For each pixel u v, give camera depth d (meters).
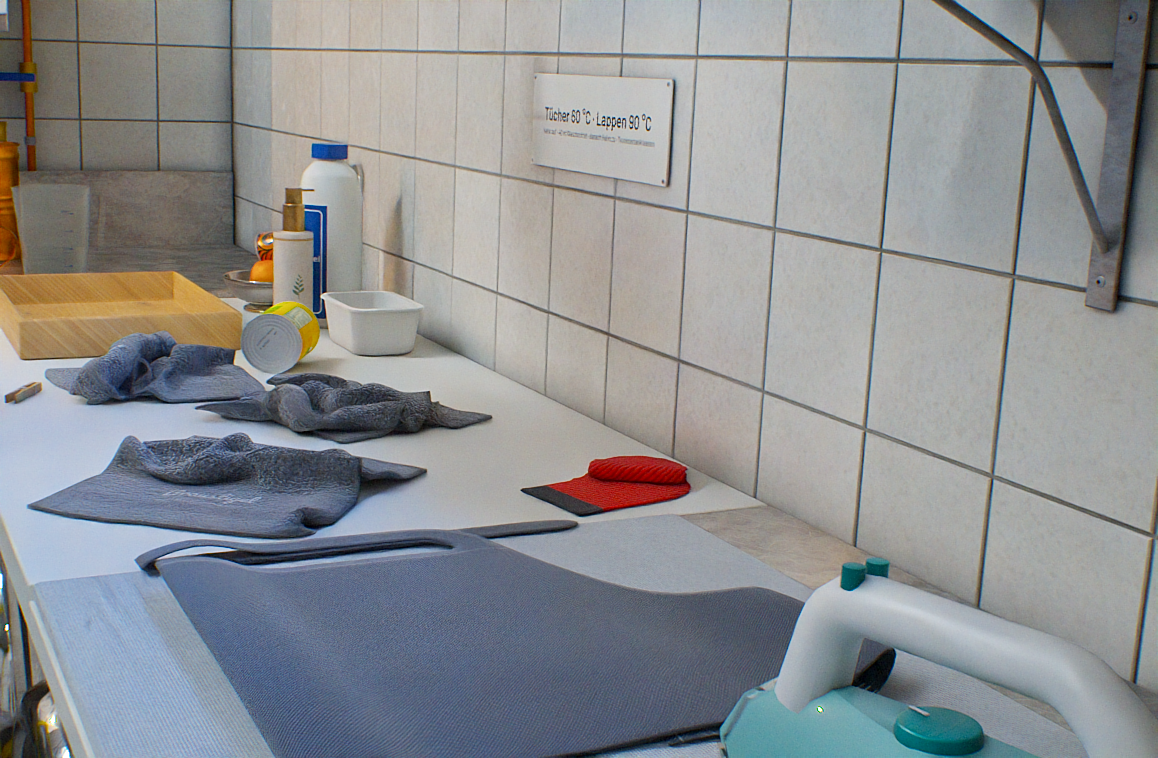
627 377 1.582
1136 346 0.960
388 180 2.215
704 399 1.444
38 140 2.880
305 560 1.139
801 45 1.267
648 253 1.525
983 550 1.104
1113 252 0.965
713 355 1.424
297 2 2.577
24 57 2.796
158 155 2.986
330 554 1.148
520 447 1.518
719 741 0.857
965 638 0.664
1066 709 0.620
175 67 2.961
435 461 1.452
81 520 1.228
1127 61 0.945
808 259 1.277
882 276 1.188
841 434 1.249
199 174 3.007
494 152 1.860
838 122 1.227
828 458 1.268
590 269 1.644
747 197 1.355
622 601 1.061
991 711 0.912
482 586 1.079
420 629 0.992
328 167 2.106
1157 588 0.957
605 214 1.605
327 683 0.859
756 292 1.352
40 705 1.436
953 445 1.125
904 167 1.156
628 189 1.555
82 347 1.873
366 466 1.408
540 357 1.774
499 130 1.842
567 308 1.701
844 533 1.254
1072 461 1.016
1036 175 1.030
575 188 1.666
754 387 1.369
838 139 1.229
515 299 1.836
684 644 0.983
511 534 1.214
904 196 1.158
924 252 1.141
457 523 1.258
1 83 2.830
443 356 1.975
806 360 1.288
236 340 1.956
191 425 1.556
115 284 2.257
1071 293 1.008
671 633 1.003
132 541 1.180
